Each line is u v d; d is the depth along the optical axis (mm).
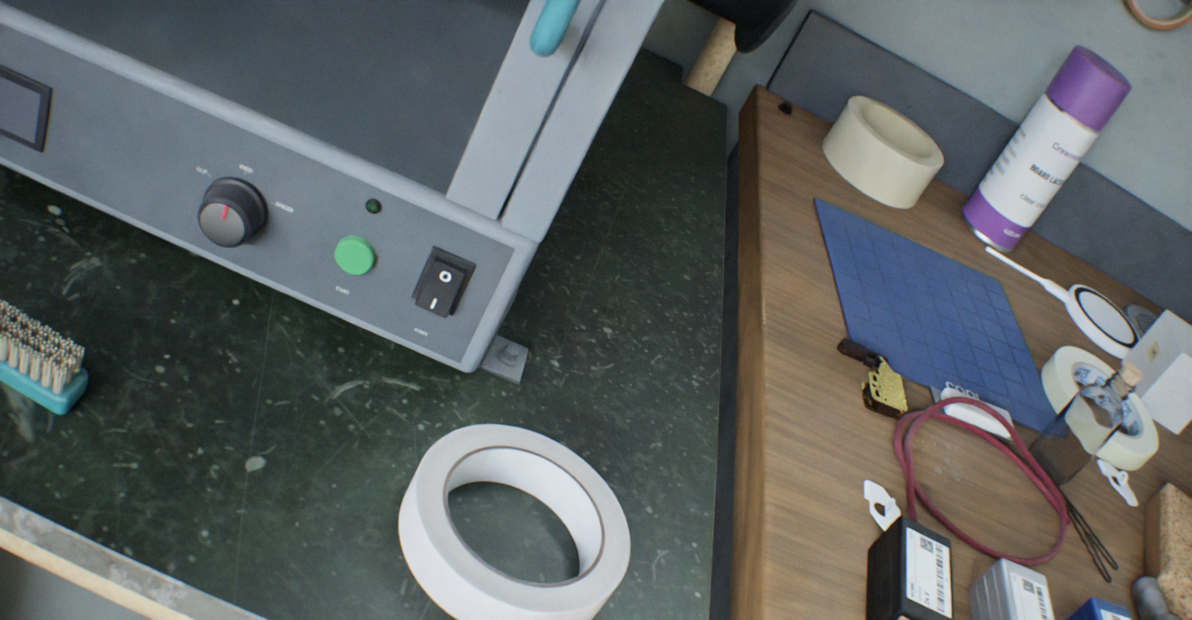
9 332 437
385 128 527
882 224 903
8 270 492
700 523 573
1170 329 867
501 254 514
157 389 483
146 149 503
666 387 647
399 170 506
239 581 430
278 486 475
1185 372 840
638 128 883
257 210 508
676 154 877
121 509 428
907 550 540
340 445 508
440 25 635
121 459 446
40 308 484
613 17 439
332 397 529
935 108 998
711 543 565
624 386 631
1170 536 682
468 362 555
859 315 764
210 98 486
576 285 685
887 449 662
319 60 549
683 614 521
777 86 1009
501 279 523
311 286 539
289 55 541
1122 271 1070
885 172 919
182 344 510
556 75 456
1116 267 1068
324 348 551
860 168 928
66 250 519
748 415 661
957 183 1041
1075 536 682
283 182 505
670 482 587
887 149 909
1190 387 845
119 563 415
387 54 583
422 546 462
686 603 527
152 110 490
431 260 519
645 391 636
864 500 614
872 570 558
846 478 622
